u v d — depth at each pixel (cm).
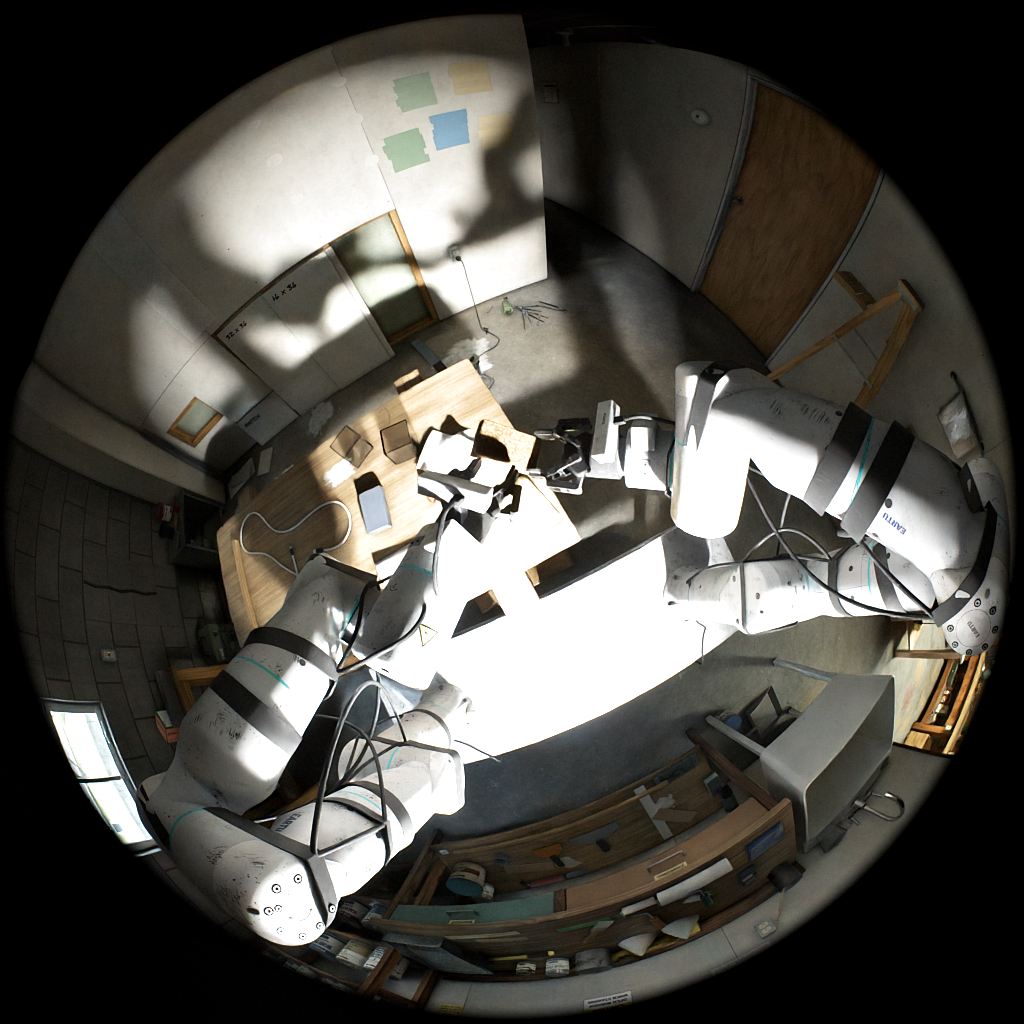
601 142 122.2
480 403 85.3
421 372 183.4
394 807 23.2
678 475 35.3
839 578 25.5
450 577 35.4
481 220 131.1
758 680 117.7
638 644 73.5
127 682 54.4
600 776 117.1
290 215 75.7
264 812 83.2
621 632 74.9
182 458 141.5
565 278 194.1
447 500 37.1
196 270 64.0
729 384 24.8
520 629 78.0
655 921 25.3
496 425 55.5
